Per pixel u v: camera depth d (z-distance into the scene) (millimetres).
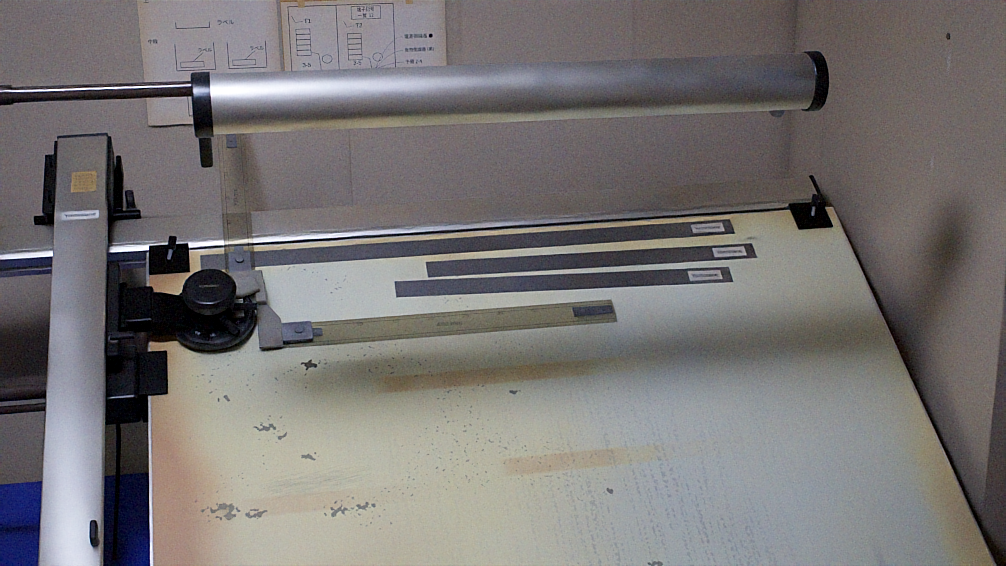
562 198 2181
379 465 1819
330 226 2095
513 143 2357
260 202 2300
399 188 2340
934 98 1941
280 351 1927
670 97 1589
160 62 2201
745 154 2447
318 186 2311
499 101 1548
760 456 1886
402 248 2074
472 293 2029
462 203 2154
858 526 1827
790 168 2461
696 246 2134
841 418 1942
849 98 2206
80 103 2196
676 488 1839
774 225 2181
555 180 2391
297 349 1932
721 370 1978
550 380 1938
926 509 1855
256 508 1759
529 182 2383
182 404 1853
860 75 2162
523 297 2034
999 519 1905
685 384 1956
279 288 2002
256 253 2041
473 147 2345
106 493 2199
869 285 2184
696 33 2364
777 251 2144
